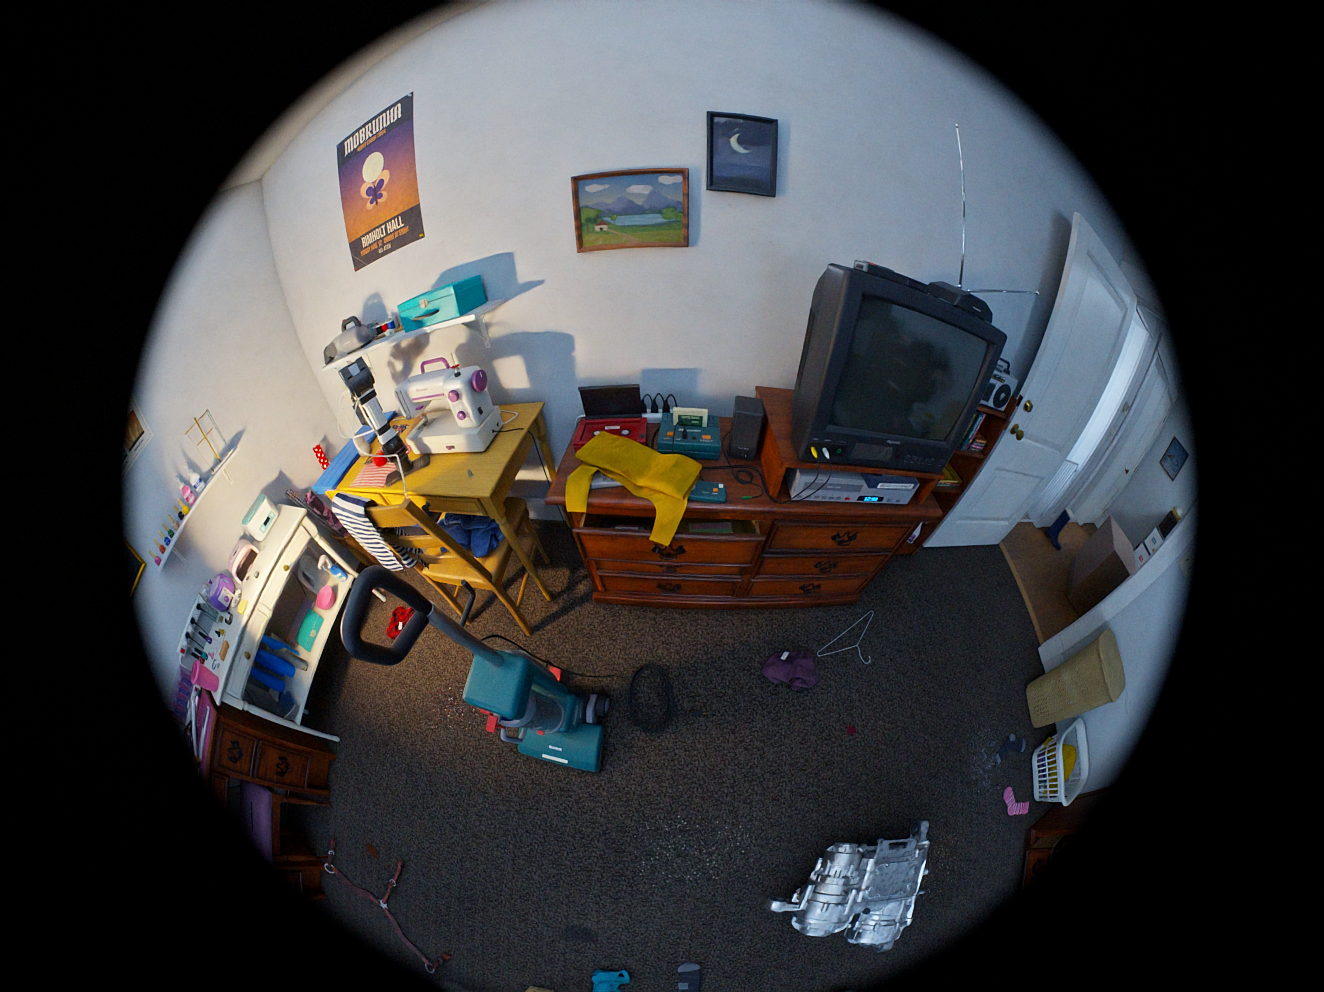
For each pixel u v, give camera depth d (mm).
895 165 422
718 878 560
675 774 890
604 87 367
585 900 478
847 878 384
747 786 835
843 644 1210
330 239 536
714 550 942
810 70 246
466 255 760
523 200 644
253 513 612
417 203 567
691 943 327
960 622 1163
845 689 1063
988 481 1103
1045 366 586
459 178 540
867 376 554
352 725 802
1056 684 536
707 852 649
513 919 346
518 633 1292
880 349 505
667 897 506
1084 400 565
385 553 736
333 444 1263
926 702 929
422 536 746
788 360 1024
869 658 1143
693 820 752
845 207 590
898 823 568
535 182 603
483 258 778
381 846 407
